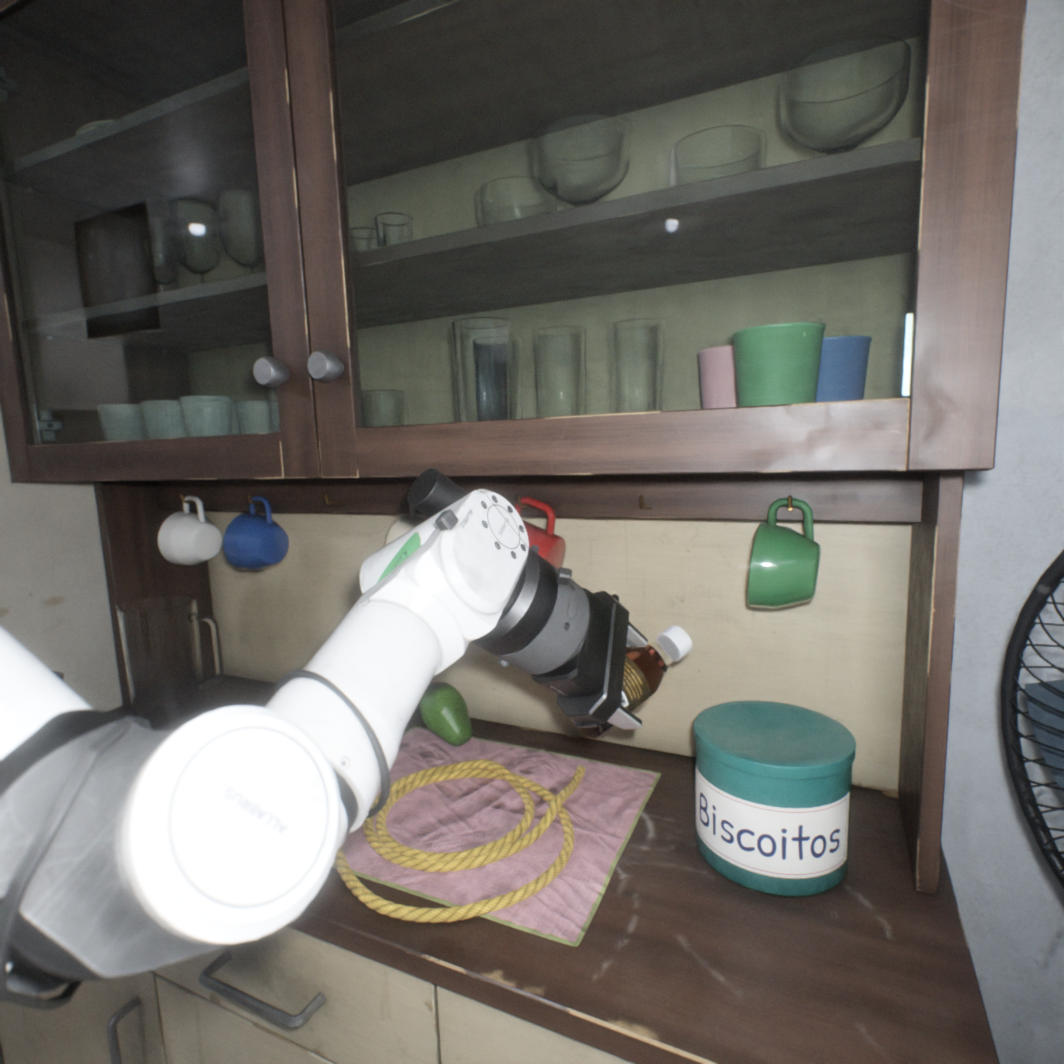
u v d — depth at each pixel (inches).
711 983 19.54
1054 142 24.48
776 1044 17.51
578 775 31.09
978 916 29.43
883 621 28.60
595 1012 18.69
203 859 8.11
